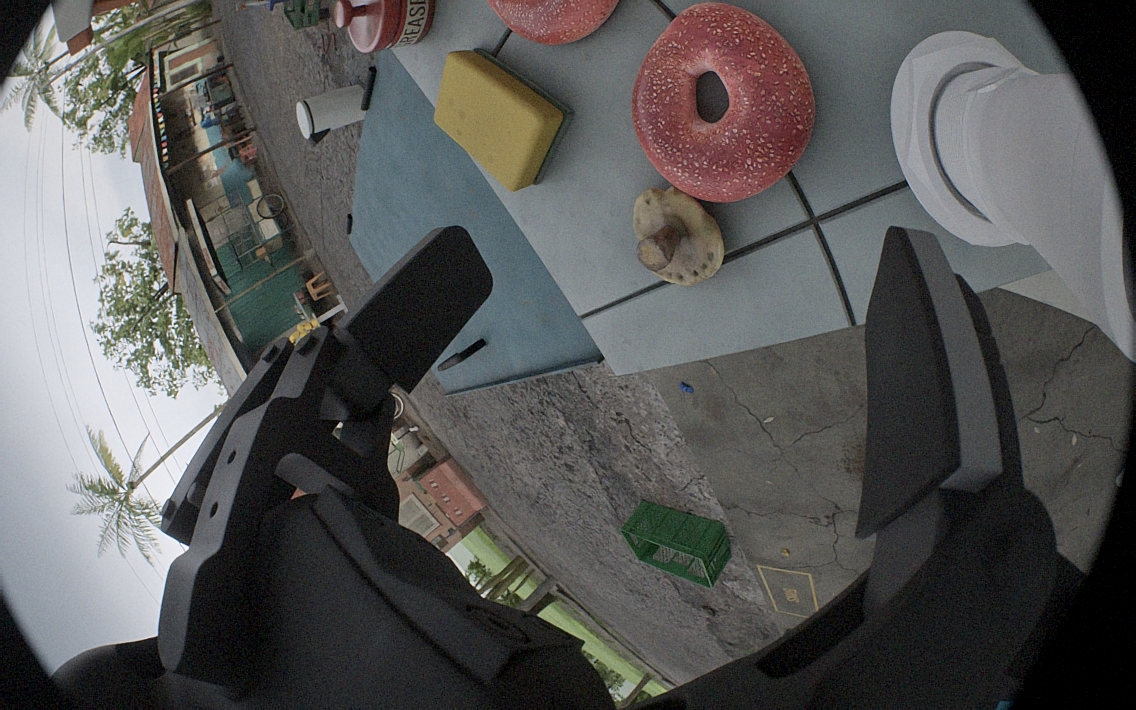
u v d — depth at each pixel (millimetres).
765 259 162
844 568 1099
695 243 171
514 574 8506
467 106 204
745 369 1096
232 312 6480
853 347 764
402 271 72
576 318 325
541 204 255
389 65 293
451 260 82
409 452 8133
